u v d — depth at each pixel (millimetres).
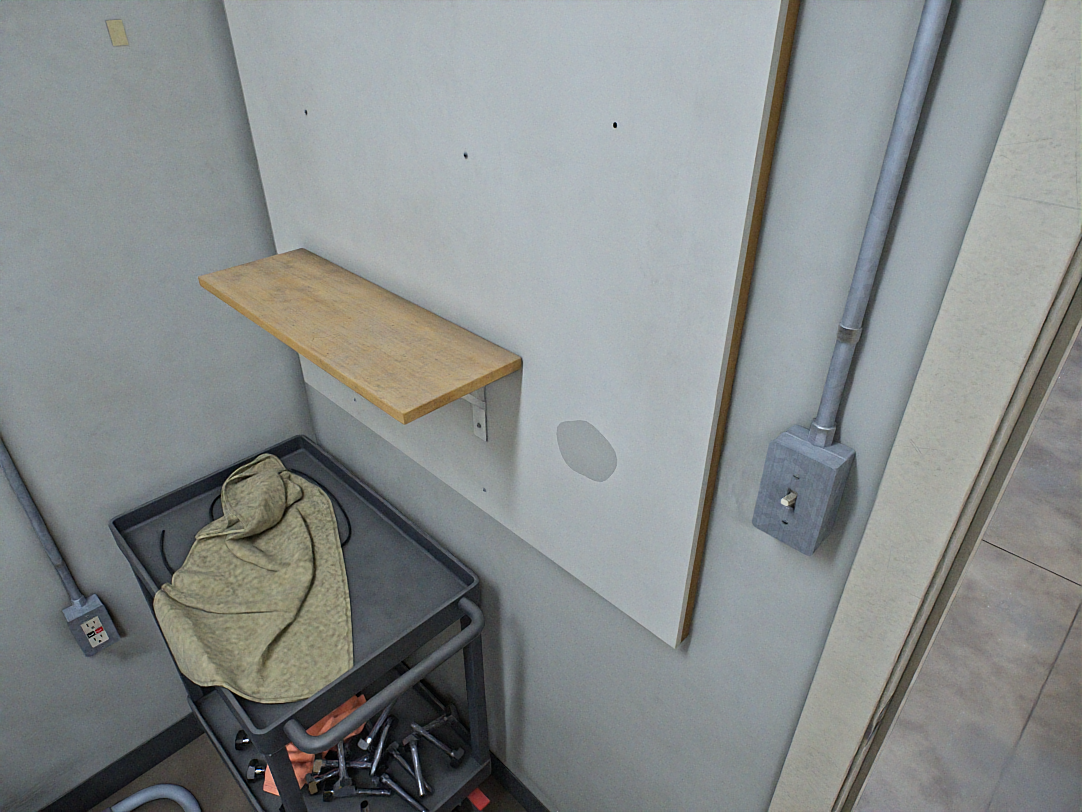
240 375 1557
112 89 1184
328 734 1041
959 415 594
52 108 1137
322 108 1089
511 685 1500
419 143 949
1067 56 455
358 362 954
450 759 1638
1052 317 528
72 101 1152
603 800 1397
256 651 1193
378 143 1018
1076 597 2274
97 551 1482
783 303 686
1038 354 544
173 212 1328
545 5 712
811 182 620
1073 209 484
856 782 937
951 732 1885
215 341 1486
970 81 509
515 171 837
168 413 1474
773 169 640
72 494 1399
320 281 1187
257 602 1264
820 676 826
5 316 1203
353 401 1438
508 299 942
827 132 594
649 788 1246
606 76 693
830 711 836
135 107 1218
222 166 1358
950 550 660
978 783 1769
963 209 543
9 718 1488
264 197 1439
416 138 949
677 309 742
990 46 492
